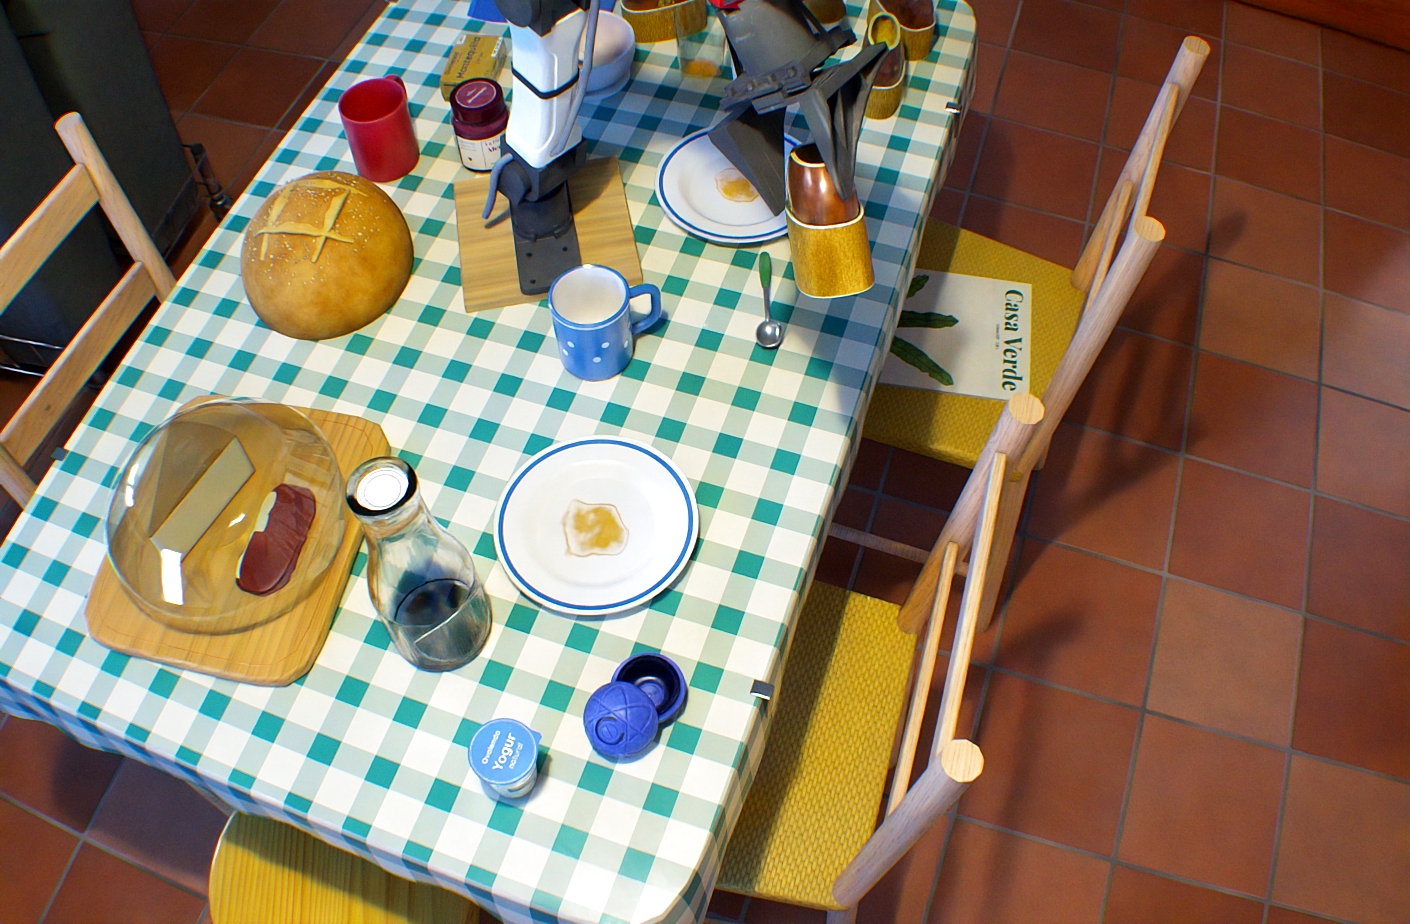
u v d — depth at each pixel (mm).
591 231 1379
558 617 1137
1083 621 1936
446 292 1356
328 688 1103
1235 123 2573
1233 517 2030
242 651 1105
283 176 1471
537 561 1154
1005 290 1715
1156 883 1699
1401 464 2077
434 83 1555
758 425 1247
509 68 1565
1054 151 2522
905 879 1724
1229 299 2294
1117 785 1785
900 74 1458
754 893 1288
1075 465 2097
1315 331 2248
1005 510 1641
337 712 1090
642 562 1158
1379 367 2197
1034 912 1687
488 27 1616
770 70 866
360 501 933
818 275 903
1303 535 2005
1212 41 2734
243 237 1417
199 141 2628
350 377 1296
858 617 1454
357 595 1154
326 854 1316
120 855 1759
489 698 1095
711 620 1132
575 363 1261
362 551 1180
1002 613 1950
